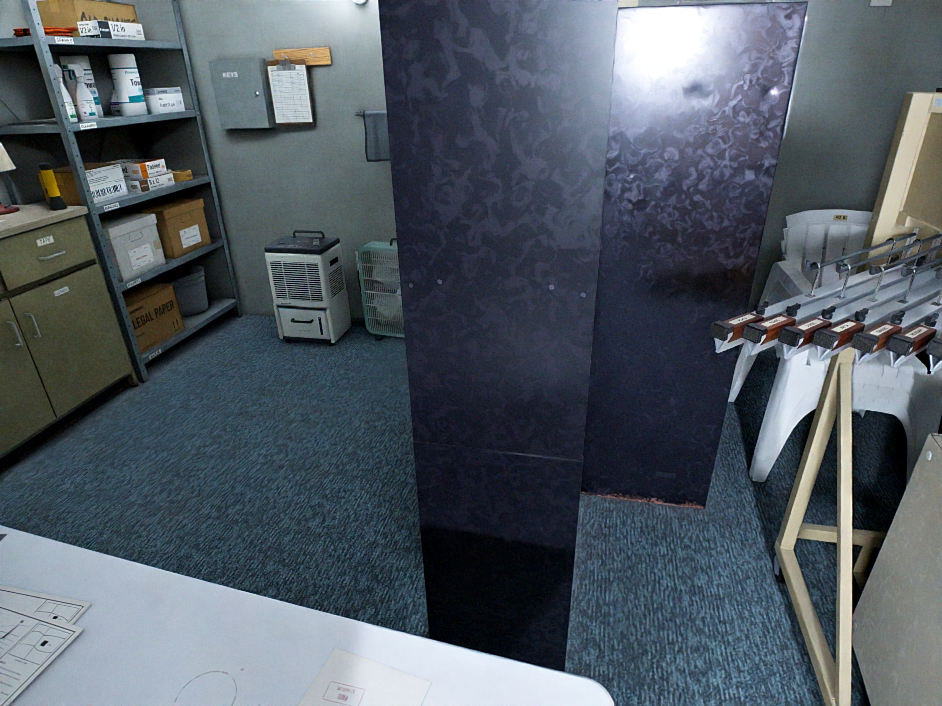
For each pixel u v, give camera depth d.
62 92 2.412
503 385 0.977
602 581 1.711
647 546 1.832
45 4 2.563
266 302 3.658
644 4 2.495
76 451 2.380
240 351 3.225
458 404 1.015
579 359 0.923
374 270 3.207
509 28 0.734
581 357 0.920
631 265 1.658
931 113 1.110
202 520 1.990
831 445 2.287
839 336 0.867
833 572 1.710
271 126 3.081
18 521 1.998
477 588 1.217
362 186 3.167
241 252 3.533
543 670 0.705
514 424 1.007
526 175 0.813
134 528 1.959
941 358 0.830
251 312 3.719
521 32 0.733
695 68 1.403
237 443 2.410
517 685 0.688
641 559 1.783
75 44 2.370
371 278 3.178
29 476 2.232
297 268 3.056
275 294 3.160
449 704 0.669
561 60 0.737
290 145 3.154
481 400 1.000
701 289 1.643
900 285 1.069
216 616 0.787
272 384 2.868
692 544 1.833
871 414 2.481
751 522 1.913
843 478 1.314
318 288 3.080
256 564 1.803
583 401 0.956
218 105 3.066
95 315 2.578
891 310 0.961
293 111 3.020
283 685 0.694
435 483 1.110
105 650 0.740
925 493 1.193
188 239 3.191
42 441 2.424
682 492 1.967
